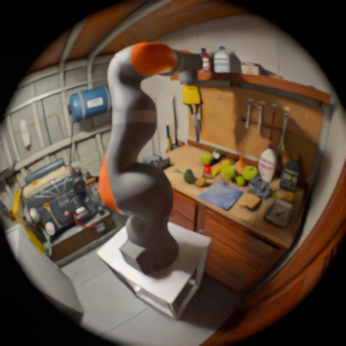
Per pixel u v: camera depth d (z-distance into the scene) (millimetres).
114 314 898
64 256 1317
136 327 811
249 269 807
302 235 541
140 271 579
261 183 908
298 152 804
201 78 921
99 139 1858
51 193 1197
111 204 468
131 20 632
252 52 729
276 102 787
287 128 805
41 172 1258
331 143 491
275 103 796
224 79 815
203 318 889
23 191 1063
